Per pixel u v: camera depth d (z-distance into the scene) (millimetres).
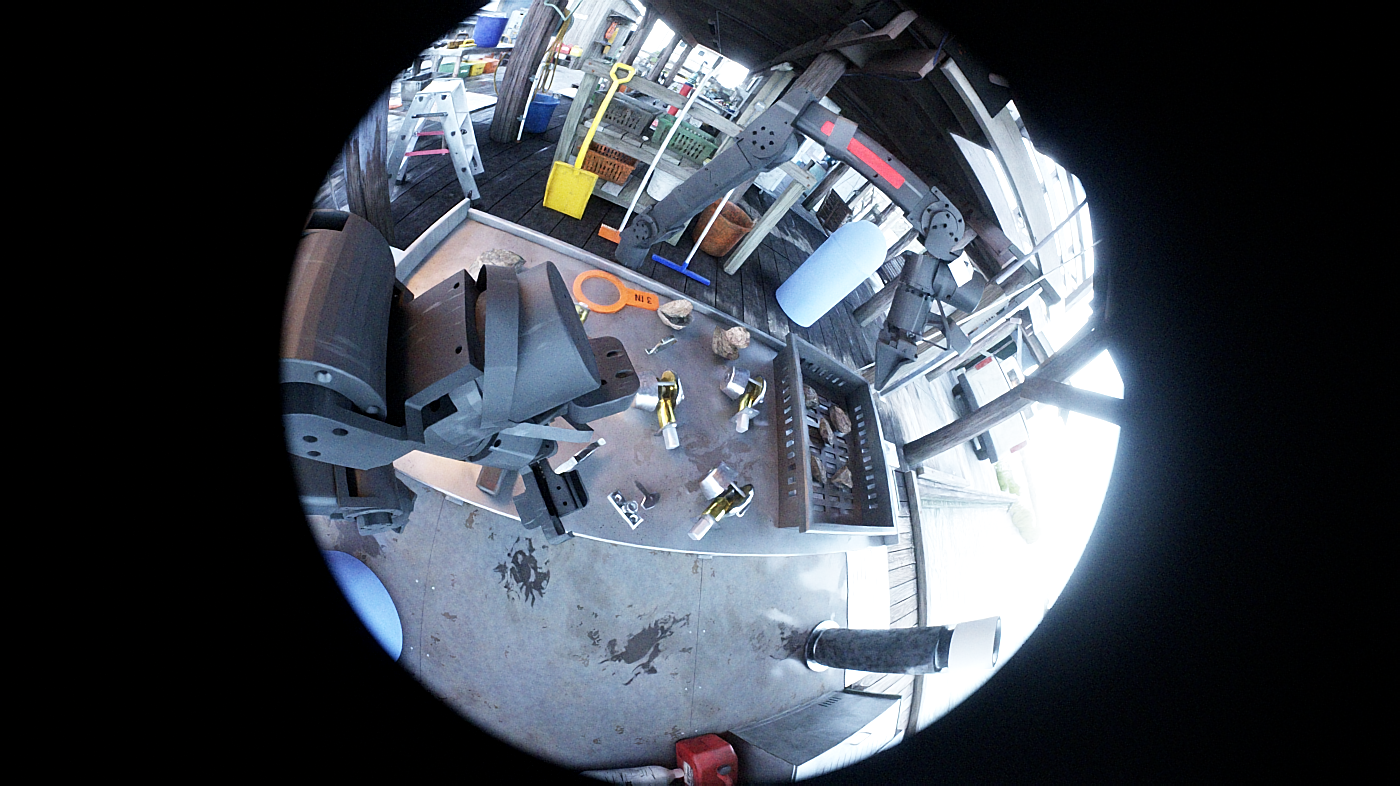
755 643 982
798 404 507
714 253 2359
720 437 483
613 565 938
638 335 503
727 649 919
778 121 284
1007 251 1836
